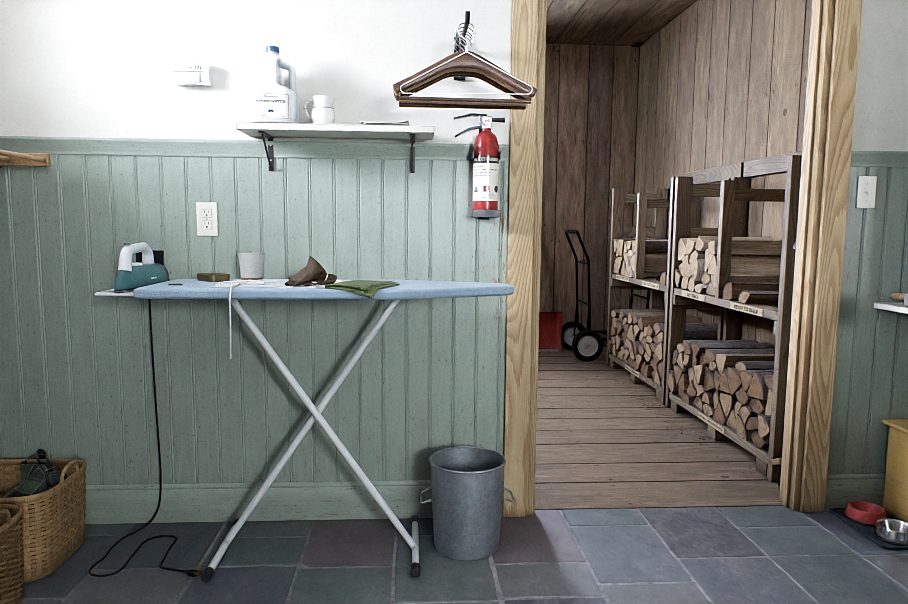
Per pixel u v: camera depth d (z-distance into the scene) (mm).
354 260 2341
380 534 2324
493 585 2001
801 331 2498
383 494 2435
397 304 2368
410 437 2425
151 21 2213
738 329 3957
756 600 1933
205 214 2285
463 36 2095
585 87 5769
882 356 2502
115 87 2230
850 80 2359
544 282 5940
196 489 2392
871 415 2527
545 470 2947
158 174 2267
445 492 2133
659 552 2212
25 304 2288
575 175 5849
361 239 2334
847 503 2553
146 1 2205
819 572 2095
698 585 2015
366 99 2284
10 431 2334
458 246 2358
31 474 2157
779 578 2057
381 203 2327
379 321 2155
